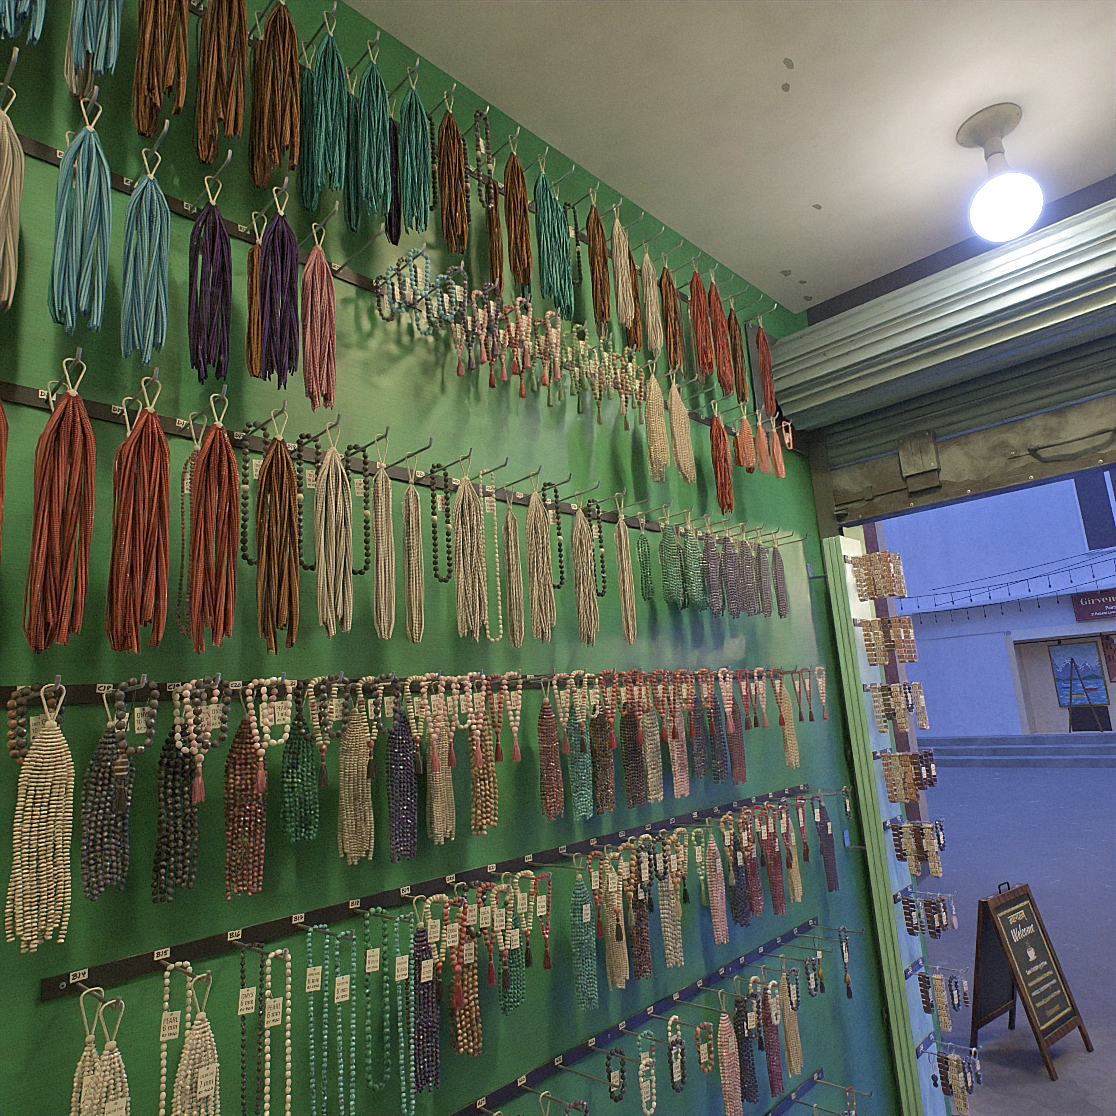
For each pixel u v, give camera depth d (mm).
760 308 2340
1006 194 1626
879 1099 1955
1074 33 1495
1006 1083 3496
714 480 1941
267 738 864
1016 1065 3654
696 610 1768
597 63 1489
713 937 1584
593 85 1541
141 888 852
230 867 924
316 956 980
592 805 1398
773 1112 1613
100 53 867
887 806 1972
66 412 774
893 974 1871
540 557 1236
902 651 1951
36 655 822
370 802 1023
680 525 1787
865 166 1835
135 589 786
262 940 932
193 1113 739
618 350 1738
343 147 1102
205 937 887
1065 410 1918
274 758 989
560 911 1293
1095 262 1660
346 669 1088
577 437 1569
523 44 1435
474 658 1262
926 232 2121
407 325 1293
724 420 2039
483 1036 1137
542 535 1256
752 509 2058
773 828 1661
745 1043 1519
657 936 1459
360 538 1146
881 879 1913
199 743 810
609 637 1523
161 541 818
